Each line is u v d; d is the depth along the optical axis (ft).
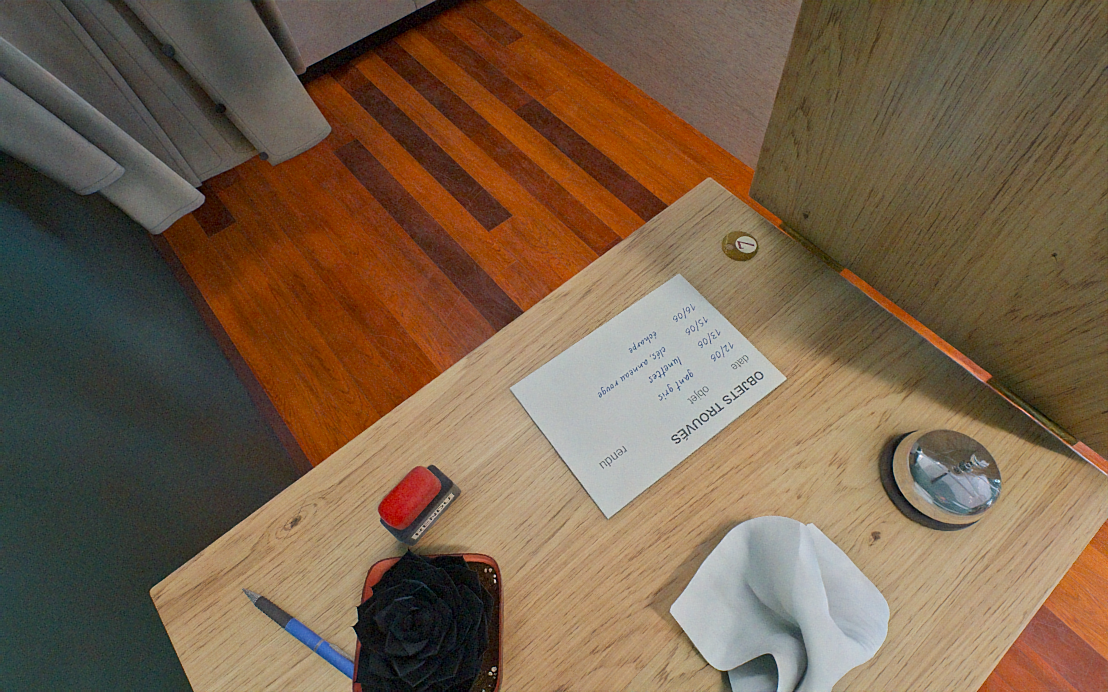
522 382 1.711
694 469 1.589
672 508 1.543
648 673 1.370
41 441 1.985
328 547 1.534
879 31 1.212
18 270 2.718
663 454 1.592
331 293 5.822
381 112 7.026
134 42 2.782
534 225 6.115
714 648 1.354
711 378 1.691
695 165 6.411
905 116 1.302
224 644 1.437
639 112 6.836
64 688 1.404
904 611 1.408
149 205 3.296
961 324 1.614
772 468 1.581
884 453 1.571
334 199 6.405
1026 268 1.325
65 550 1.727
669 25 5.994
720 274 1.881
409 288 5.810
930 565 1.453
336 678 1.392
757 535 1.402
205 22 2.846
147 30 2.773
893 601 1.419
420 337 5.542
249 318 5.726
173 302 4.786
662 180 6.330
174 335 4.177
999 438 1.594
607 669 1.377
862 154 1.475
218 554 1.538
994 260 1.379
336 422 5.173
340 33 6.948
